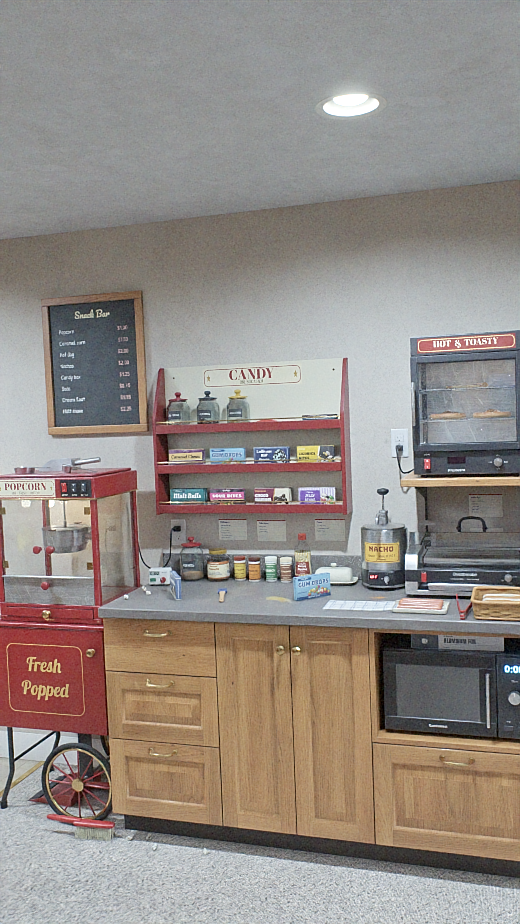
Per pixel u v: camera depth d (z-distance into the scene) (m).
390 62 2.004
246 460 3.359
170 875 2.870
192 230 3.493
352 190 3.159
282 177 2.948
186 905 2.690
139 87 2.096
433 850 2.761
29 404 3.785
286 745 2.890
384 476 3.322
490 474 2.931
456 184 3.132
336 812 2.855
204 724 2.979
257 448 3.372
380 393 3.304
